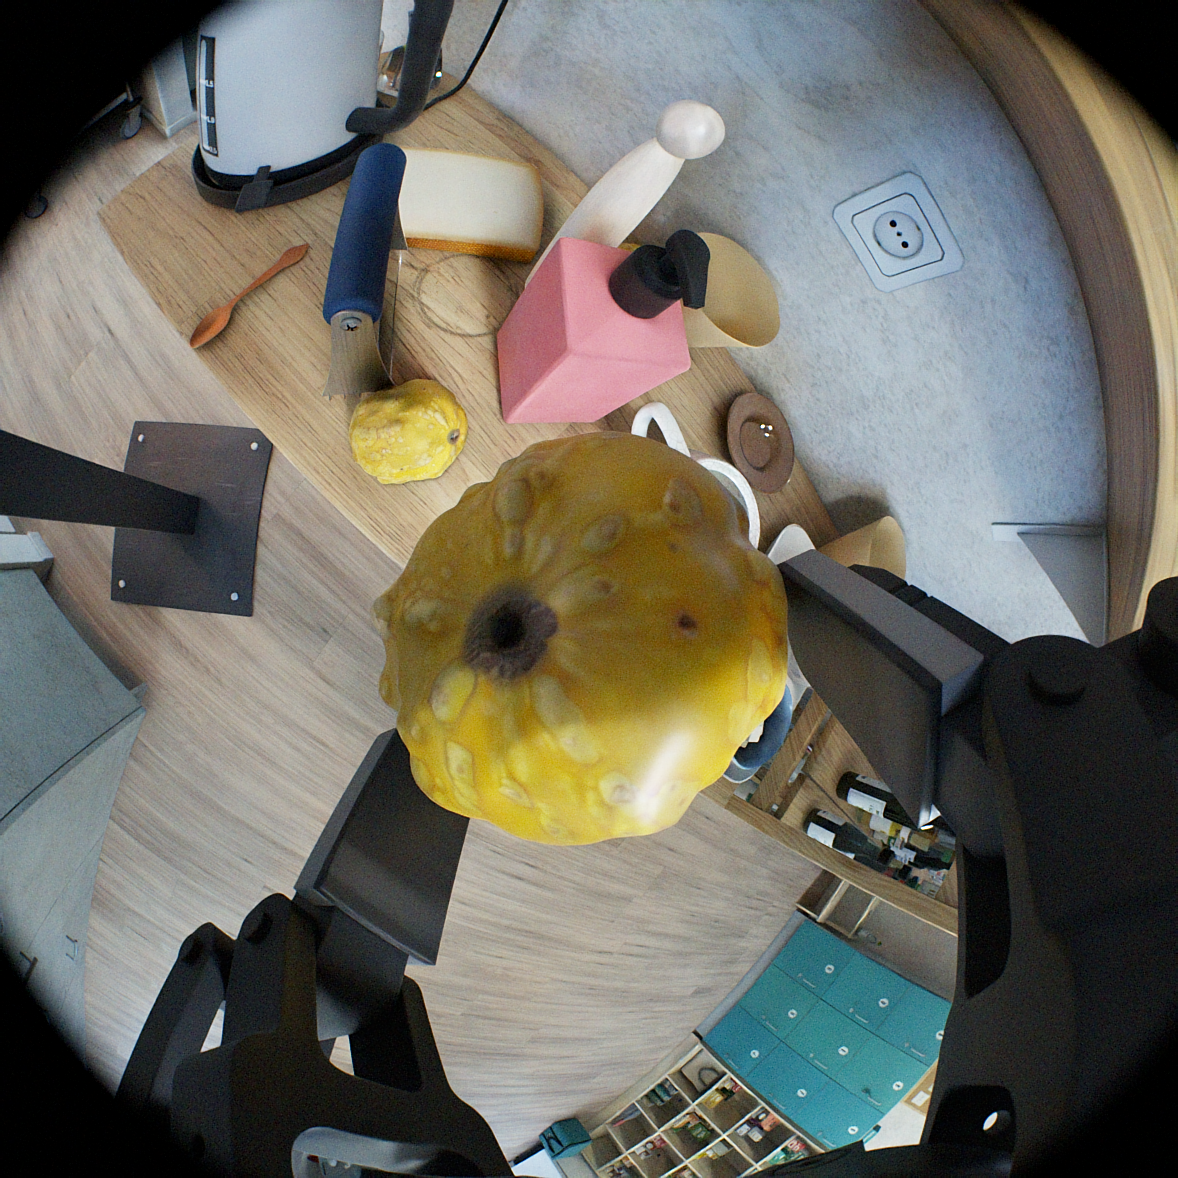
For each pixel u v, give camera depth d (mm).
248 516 793
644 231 329
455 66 183
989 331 208
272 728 863
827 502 509
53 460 184
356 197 109
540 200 255
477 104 214
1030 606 369
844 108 131
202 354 162
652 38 130
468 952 1182
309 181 155
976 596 432
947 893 342
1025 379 212
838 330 309
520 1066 1321
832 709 56
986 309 196
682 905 1736
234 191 121
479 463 283
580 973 1460
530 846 1297
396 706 52
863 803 652
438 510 272
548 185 273
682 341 211
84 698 387
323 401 219
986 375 238
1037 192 93
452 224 227
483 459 284
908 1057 1064
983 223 143
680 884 1705
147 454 593
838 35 76
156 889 568
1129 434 100
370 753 59
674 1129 1403
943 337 243
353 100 114
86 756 317
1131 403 85
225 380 177
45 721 244
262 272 172
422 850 53
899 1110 889
